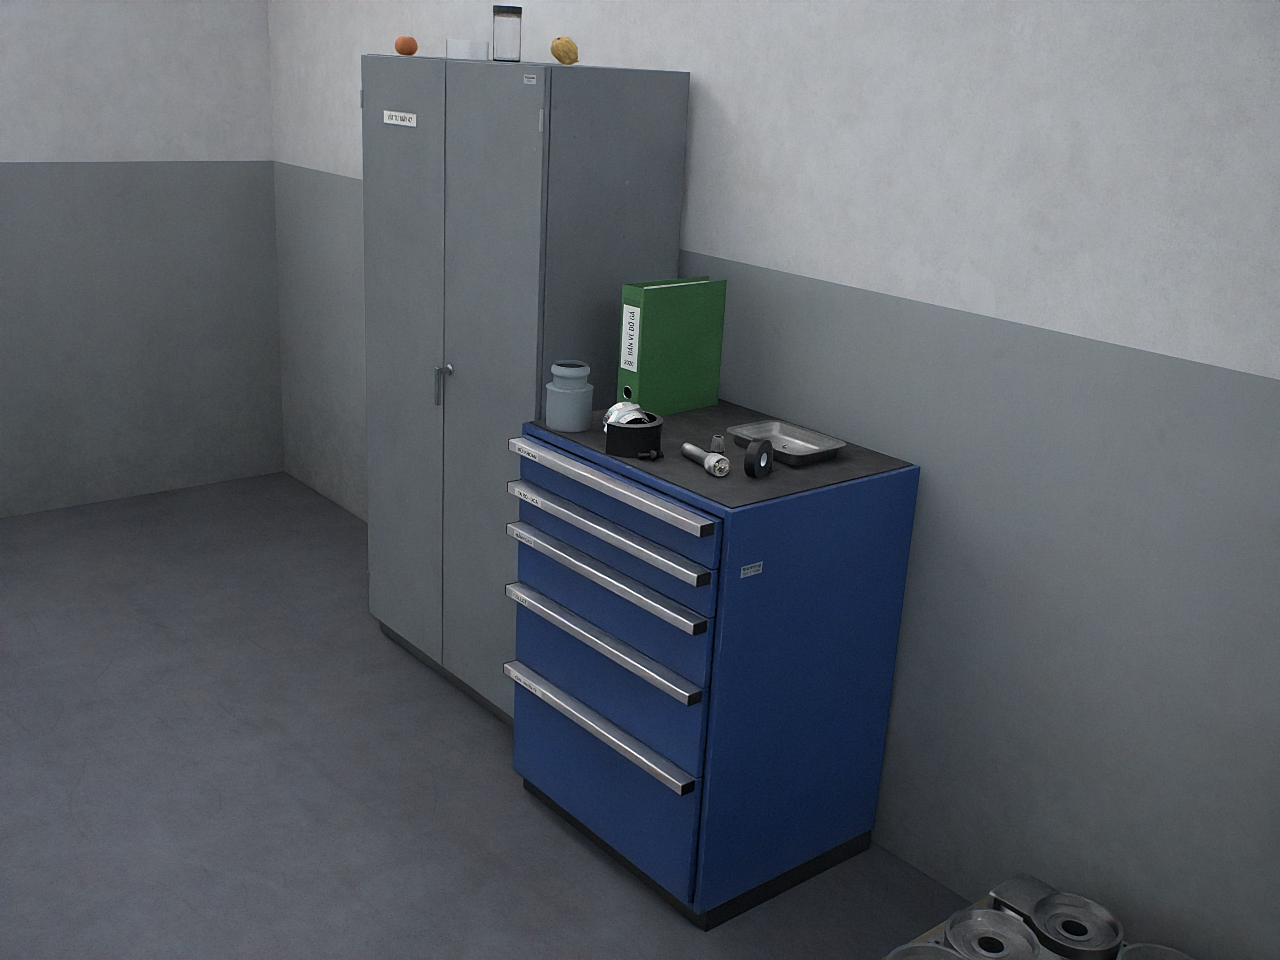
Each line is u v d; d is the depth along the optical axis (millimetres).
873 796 3074
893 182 2796
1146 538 2461
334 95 4733
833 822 2995
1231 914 2448
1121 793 2595
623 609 2765
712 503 2512
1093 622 2582
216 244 5177
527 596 3006
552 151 3003
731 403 3245
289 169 5128
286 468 5632
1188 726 2456
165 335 5147
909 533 2867
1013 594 2723
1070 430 2552
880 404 2925
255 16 5024
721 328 3164
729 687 2612
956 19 2606
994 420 2690
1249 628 2330
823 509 2647
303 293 5211
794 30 2947
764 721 2718
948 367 2760
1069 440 2558
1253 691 2343
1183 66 2259
